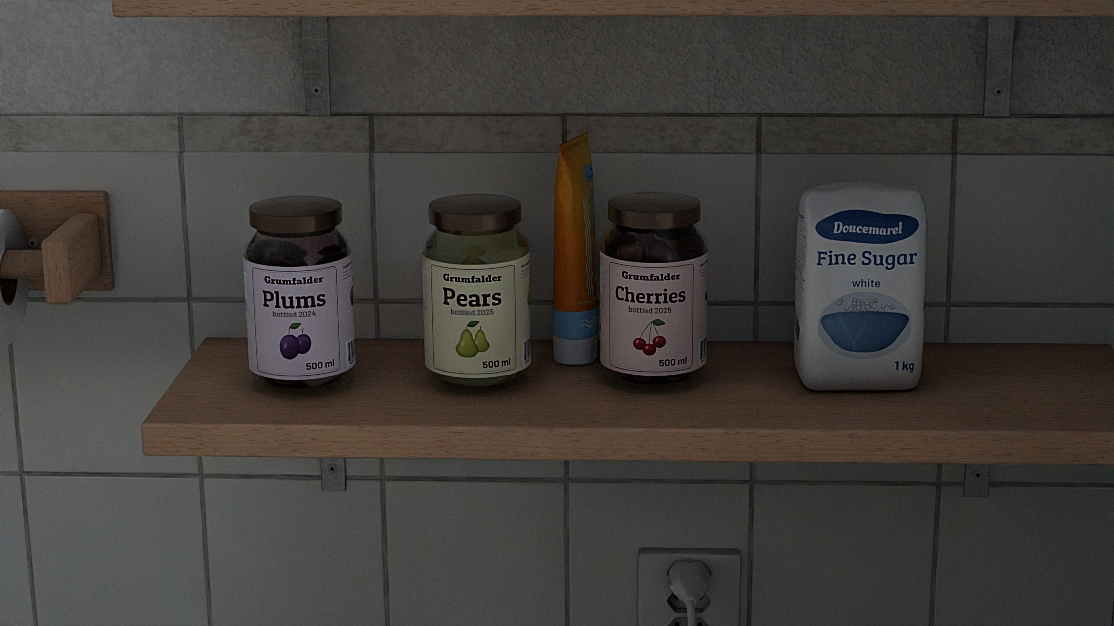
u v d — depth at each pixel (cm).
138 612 168.7
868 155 154.7
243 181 157.7
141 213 158.8
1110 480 161.2
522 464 163.2
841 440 139.2
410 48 155.1
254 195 157.9
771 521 163.6
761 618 166.1
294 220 143.0
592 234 151.3
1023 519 162.5
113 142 157.8
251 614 168.2
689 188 156.1
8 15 155.8
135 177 158.0
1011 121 153.9
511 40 154.5
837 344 144.9
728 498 163.2
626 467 162.9
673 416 142.0
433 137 156.4
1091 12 130.0
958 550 163.5
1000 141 154.4
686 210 144.0
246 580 167.4
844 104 154.6
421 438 140.6
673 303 144.7
